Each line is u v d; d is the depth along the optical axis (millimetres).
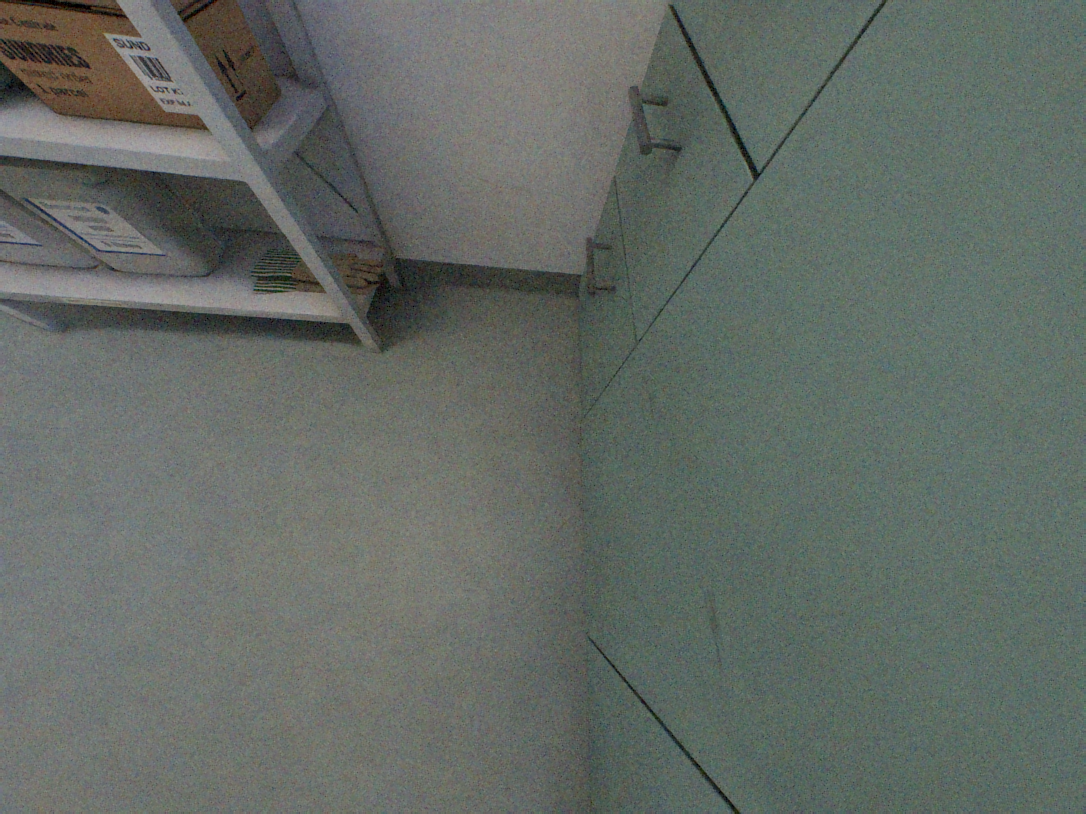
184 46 334
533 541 711
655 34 506
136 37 373
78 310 857
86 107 433
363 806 508
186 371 809
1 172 532
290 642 590
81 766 497
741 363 231
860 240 156
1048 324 99
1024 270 104
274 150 464
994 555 106
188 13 373
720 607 231
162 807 487
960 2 126
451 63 541
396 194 753
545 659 617
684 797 254
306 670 575
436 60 538
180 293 727
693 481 278
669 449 324
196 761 511
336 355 875
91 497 663
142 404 761
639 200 474
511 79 559
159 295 719
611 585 454
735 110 263
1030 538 99
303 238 544
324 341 891
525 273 973
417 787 523
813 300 179
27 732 507
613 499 476
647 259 424
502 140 646
